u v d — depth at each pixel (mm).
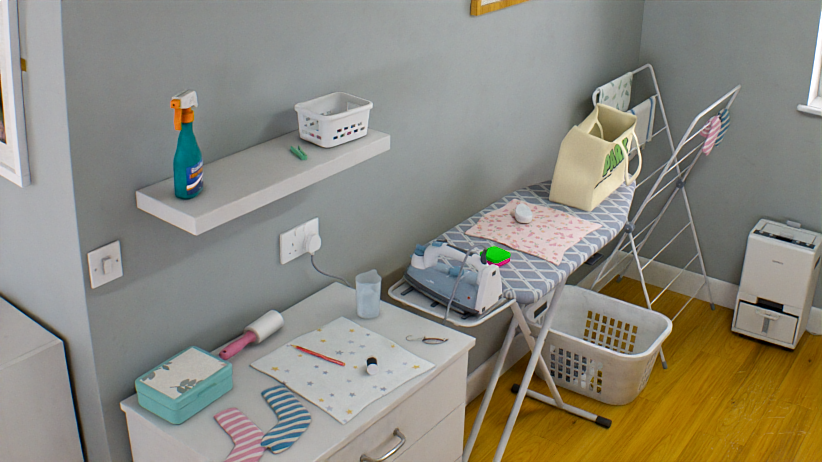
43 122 1849
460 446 2500
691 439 3377
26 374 1882
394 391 2171
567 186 3167
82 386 2004
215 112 2161
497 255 2755
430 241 2882
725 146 4224
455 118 3087
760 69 4073
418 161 2946
